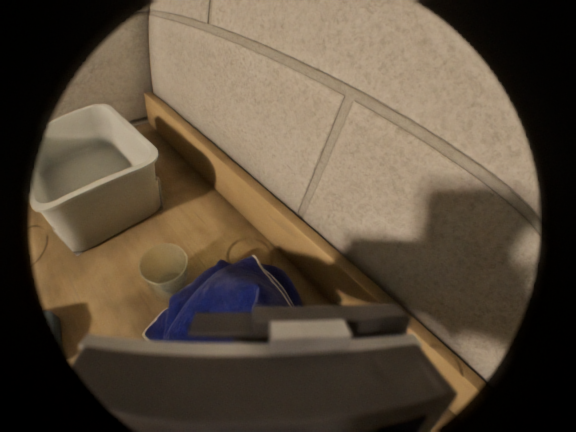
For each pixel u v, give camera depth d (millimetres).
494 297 173
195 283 240
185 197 369
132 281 263
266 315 66
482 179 149
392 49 149
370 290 252
